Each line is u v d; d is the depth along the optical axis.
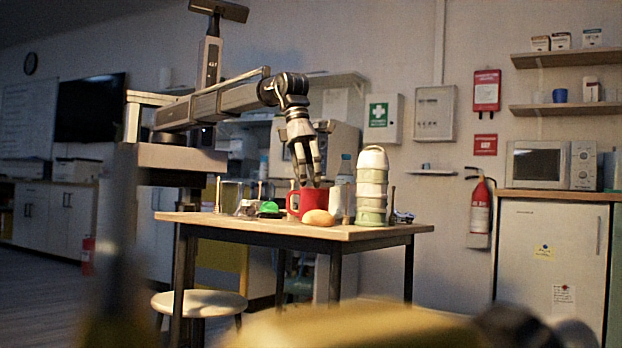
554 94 2.621
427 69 3.225
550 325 0.397
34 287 3.395
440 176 3.135
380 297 3.291
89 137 4.945
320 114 3.619
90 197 4.331
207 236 1.254
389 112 3.205
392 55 3.360
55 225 4.606
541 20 2.870
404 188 3.255
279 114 3.509
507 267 2.328
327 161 2.963
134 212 0.206
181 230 1.295
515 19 2.950
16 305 2.855
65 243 4.500
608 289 2.192
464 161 3.062
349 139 3.206
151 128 4.534
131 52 4.819
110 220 0.202
